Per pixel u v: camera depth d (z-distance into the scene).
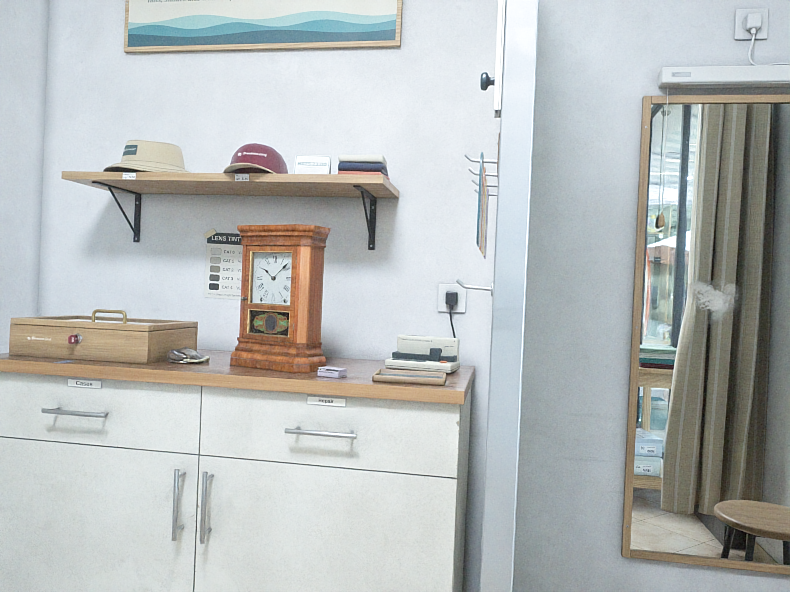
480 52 1.928
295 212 2.028
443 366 1.695
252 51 2.051
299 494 1.504
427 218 1.957
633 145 1.855
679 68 1.784
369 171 1.798
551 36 1.893
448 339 1.784
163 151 1.890
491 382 0.790
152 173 1.818
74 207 2.160
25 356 1.695
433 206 1.954
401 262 1.971
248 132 2.054
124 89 2.127
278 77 2.037
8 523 1.635
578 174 1.881
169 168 1.874
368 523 1.476
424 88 1.957
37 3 2.119
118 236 2.133
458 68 1.940
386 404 1.468
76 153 2.158
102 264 2.143
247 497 1.525
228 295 2.065
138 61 2.119
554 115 1.892
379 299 1.983
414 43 1.962
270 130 2.042
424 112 1.958
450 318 1.921
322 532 1.494
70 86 2.161
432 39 1.953
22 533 1.628
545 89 1.896
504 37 0.788
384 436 1.469
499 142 0.790
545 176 1.897
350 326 1.999
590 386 1.877
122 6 2.128
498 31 0.788
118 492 1.583
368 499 1.475
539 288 1.901
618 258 1.863
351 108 1.996
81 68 2.154
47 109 2.176
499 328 0.788
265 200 2.045
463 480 1.707
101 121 2.142
